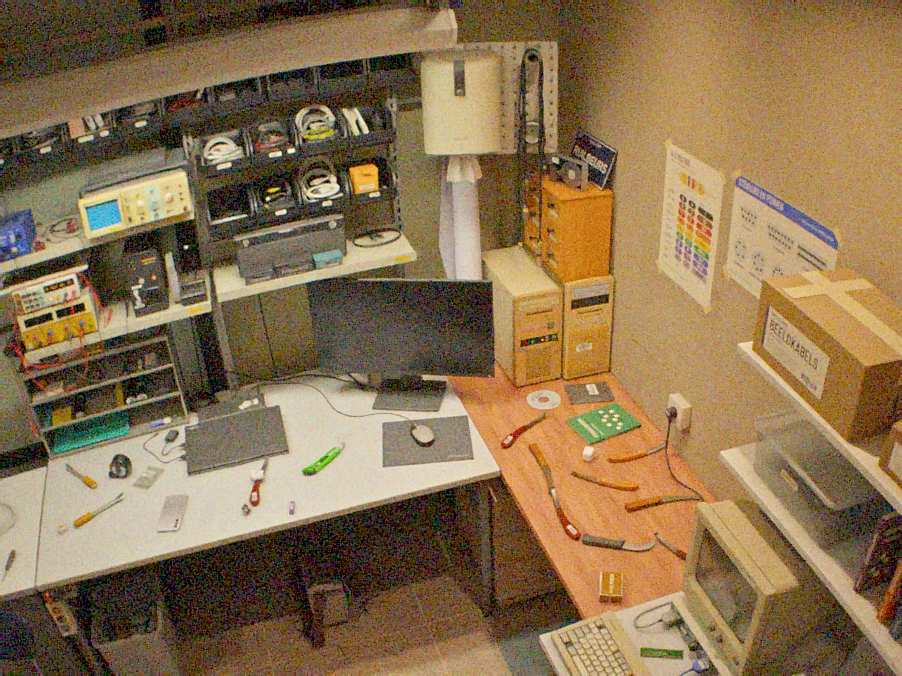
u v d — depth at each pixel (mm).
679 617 2075
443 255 2908
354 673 2911
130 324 2384
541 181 2638
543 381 3030
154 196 2135
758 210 1940
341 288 2633
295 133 2317
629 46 2265
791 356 1557
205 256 2637
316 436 2773
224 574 3281
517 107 2517
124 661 2614
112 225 2138
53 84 1557
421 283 2598
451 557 3351
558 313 2855
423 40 1810
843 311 1486
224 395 2981
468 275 2911
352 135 2376
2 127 1546
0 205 2216
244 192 2535
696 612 2063
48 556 2336
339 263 2550
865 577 1521
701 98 2013
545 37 2668
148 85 1630
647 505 2502
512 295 2782
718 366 2340
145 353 2718
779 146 1776
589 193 2613
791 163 1756
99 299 2478
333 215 2532
